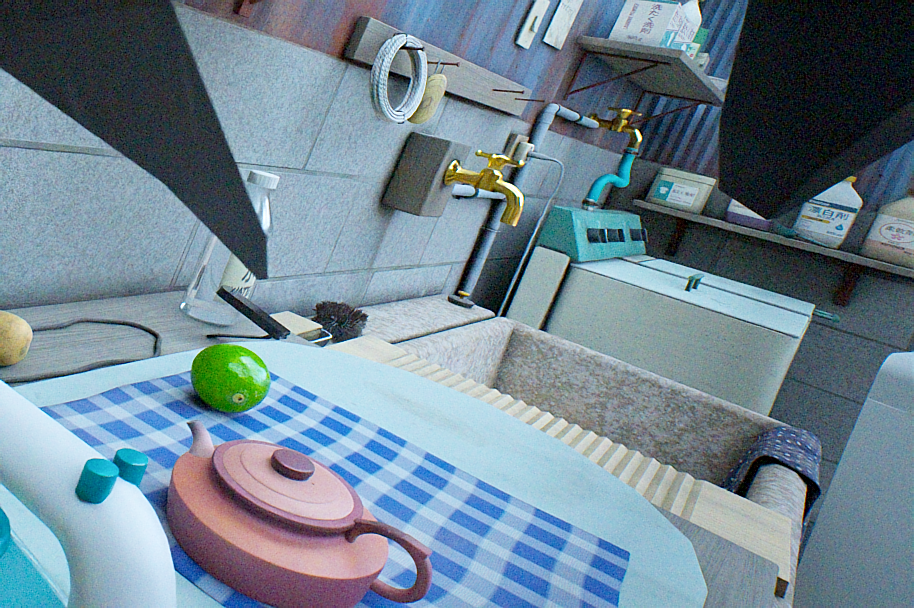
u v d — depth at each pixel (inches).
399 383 31.31
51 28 3.24
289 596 16.14
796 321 71.54
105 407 22.73
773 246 96.42
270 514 16.75
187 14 33.79
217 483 17.86
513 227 80.22
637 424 59.97
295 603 16.20
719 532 34.10
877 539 62.28
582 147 88.81
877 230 89.29
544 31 68.01
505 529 21.99
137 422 22.34
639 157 105.39
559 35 69.66
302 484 17.74
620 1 80.41
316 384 28.85
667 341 67.63
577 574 20.77
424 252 64.51
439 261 67.81
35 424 12.37
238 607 15.97
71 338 30.29
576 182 92.15
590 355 62.51
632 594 20.68
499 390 65.10
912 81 4.34
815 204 92.13
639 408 60.09
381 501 21.60
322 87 44.10
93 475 11.15
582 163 91.18
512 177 73.57
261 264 5.16
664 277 79.48
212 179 4.29
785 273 95.48
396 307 60.48
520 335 65.11
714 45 102.94
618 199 105.50
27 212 30.90
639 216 103.94
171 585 10.99
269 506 16.93
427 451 25.63
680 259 100.91
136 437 21.50
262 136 41.35
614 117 94.84
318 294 52.72
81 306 34.17
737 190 5.51
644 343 68.45
